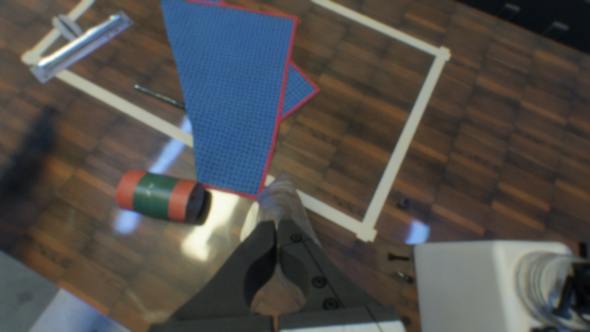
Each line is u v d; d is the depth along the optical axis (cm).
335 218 40.4
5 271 101.4
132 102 44.8
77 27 48.2
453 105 47.3
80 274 36.7
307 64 48.6
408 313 37.0
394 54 50.1
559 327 21.9
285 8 52.3
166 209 34.5
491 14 68.1
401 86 48.0
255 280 13.2
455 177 43.3
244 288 11.7
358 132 44.9
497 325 23.4
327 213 40.6
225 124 43.0
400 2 54.0
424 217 41.1
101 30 47.7
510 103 47.9
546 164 44.6
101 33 48.5
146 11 50.6
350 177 42.5
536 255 23.2
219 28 49.6
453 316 29.5
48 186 40.1
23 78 45.3
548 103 48.3
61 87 45.1
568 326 22.2
